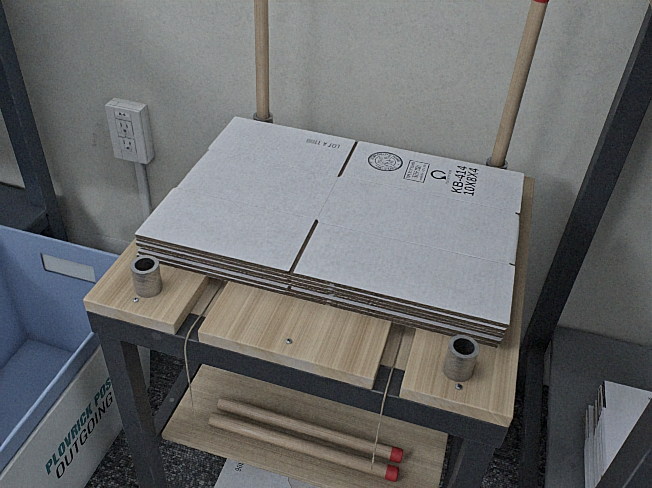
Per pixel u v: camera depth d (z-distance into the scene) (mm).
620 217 1066
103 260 1124
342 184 893
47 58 1215
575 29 905
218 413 1023
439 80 1012
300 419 1004
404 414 712
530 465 1005
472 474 751
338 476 950
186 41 1103
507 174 934
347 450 984
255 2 911
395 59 1012
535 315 1182
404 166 936
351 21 995
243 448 977
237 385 1066
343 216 837
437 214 851
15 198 1386
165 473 1150
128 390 865
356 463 948
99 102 1244
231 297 774
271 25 1038
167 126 1231
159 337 760
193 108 1187
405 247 795
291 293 778
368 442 974
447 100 1028
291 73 1081
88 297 761
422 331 747
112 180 1366
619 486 522
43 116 1311
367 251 786
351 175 911
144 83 1184
